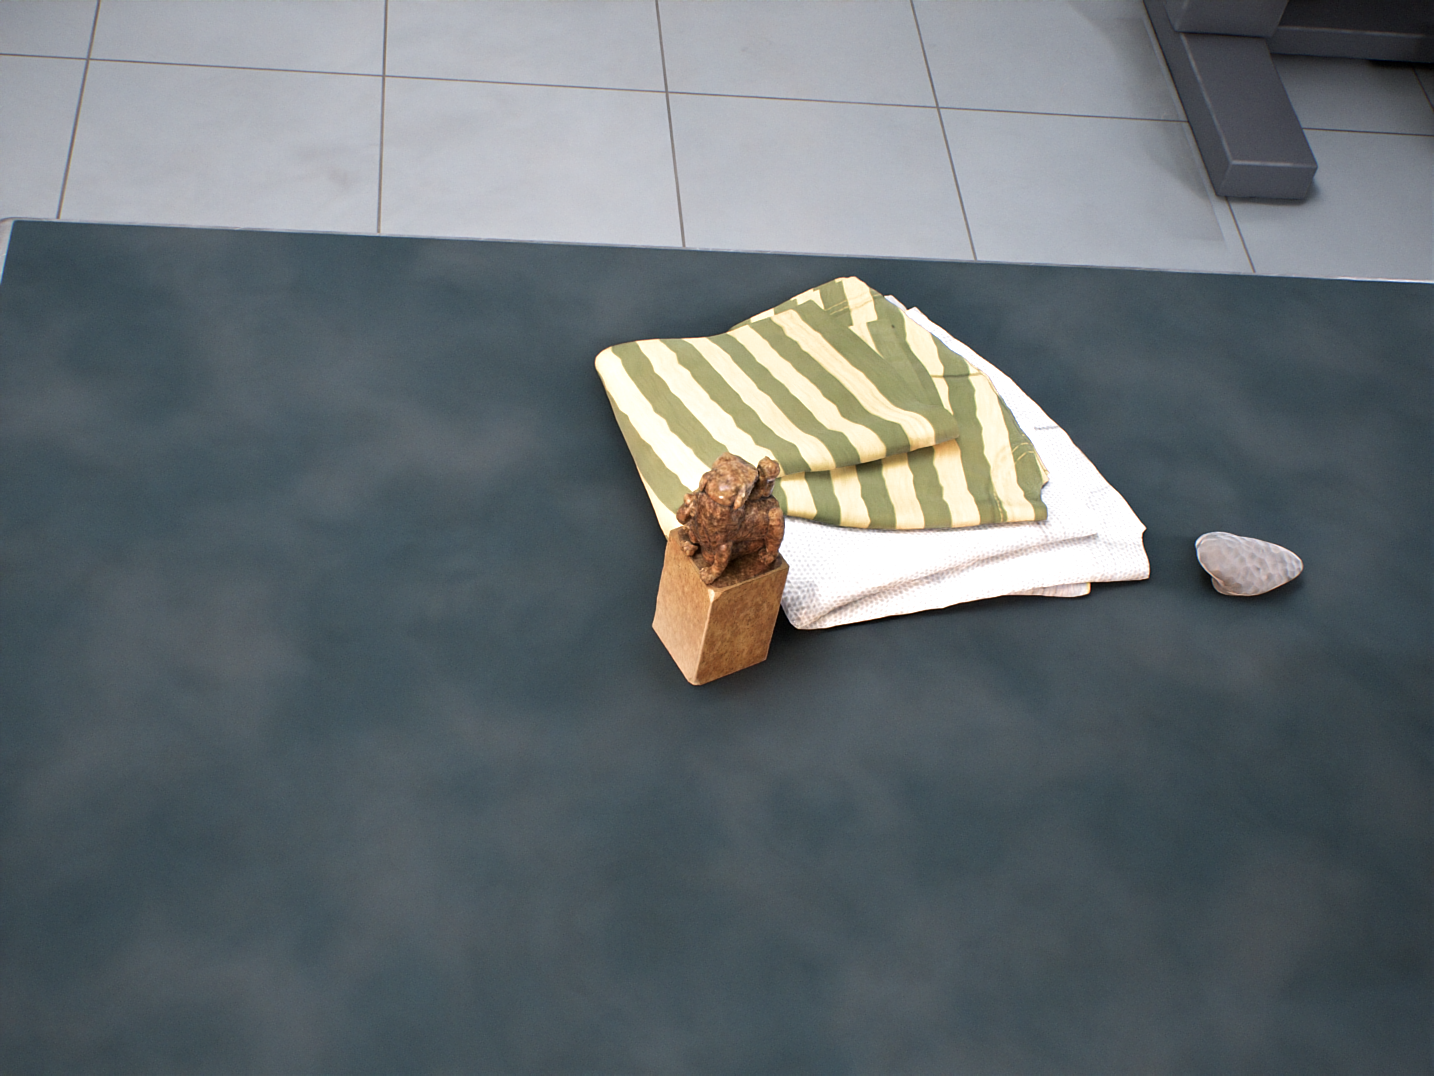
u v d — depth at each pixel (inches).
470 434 31.26
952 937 26.56
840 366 32.17
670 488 30.04
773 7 88.65
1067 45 89.77
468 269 33.69
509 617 29.03
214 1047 24.20
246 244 33.37
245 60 81.34
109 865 25.60
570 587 29.54
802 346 32.68
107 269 32.55
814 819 27.47
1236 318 35.51
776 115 83.64
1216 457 33.15
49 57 79.82
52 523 29.04
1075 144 85.09
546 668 28.53
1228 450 33.29
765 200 79.97
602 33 85.73
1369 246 83.23
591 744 27.79
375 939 25.42
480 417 31.52
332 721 27.46
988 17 90.37
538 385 32.15
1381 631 31.12
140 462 30.00
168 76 80.03
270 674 27.83
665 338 33.24
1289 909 27.55
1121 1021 26.08
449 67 82.81
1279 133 83.55
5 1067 23.70
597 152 80.52
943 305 34.70
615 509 30.65
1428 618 31.43
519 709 28.01
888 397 31.60
